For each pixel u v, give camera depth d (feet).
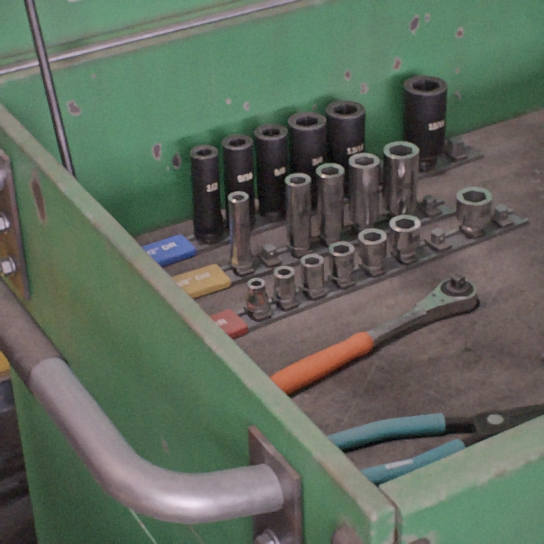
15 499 5.996
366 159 3.689
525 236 3.762
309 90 3.907
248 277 3.608
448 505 2.112
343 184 3.629
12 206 3.268
